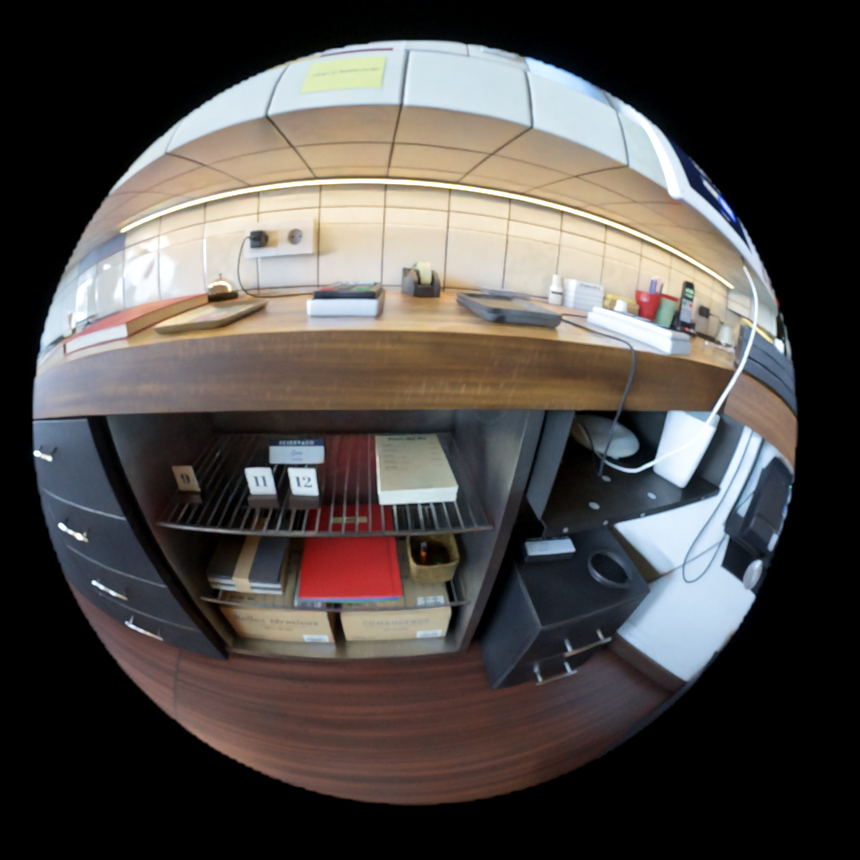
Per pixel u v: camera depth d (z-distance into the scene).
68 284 0.515
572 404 0.397
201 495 0.575
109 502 0.409
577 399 0.394
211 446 0.810
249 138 0.277
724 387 0.424
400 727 0.664
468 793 0.395
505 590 0.746
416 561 0.814
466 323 0.389
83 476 0.378
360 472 0.946
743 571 0.391
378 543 0.839
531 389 0.380
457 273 0.753
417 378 0.358
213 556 0.690
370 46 0.296
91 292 0.585
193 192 0.465
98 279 0.576
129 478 0.441
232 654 0.797
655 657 0.692
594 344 0.362
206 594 0.673
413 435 0.813
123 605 0.577
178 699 0.534
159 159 0.209
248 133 0.259
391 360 0.345
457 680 0.817
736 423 0.490
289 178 0.533
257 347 0.319
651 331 0.411
